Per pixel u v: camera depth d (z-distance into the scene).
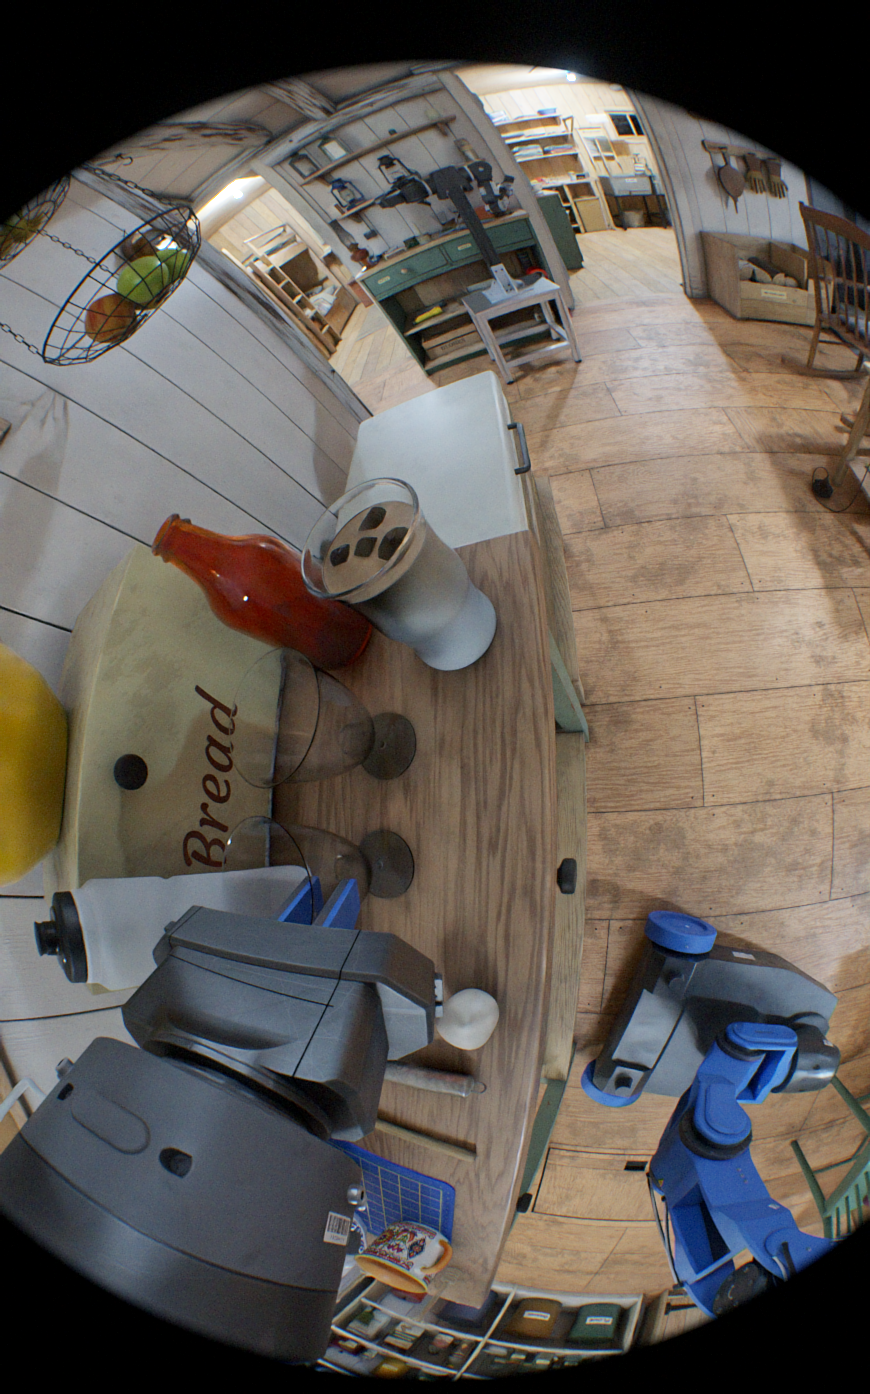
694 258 0.769
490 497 0.536
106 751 0.210
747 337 0.913
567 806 0.879
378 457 0.689
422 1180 0.200
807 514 0.811
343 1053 0.076
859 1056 0.364
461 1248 0.147
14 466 0.221
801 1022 0.465
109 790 0.209
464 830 0.271
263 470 0.670
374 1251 0.124
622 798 1.004
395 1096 0.242
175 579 0.262
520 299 1.023
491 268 0.937
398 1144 0.225
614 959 0.906
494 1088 0.211
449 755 0.288
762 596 0.887
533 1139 0.491
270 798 0.354
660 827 0.938
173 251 0.147
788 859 0.735
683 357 1.093
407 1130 0.223
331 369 0.819
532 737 0.262
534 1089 0.203
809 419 0.781
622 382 1.229
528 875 0.244
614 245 1.466
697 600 0.991
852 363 0.570
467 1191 0.181
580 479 1.247
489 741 0.276
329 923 0.145
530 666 0.273
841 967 0.544
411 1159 0.215
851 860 0.623
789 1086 0.331
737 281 0.669
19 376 0.161
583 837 0.846
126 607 0.223
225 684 0.313
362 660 0.346
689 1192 0.169
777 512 0.873
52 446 0.266
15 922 0.230
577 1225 0.549
